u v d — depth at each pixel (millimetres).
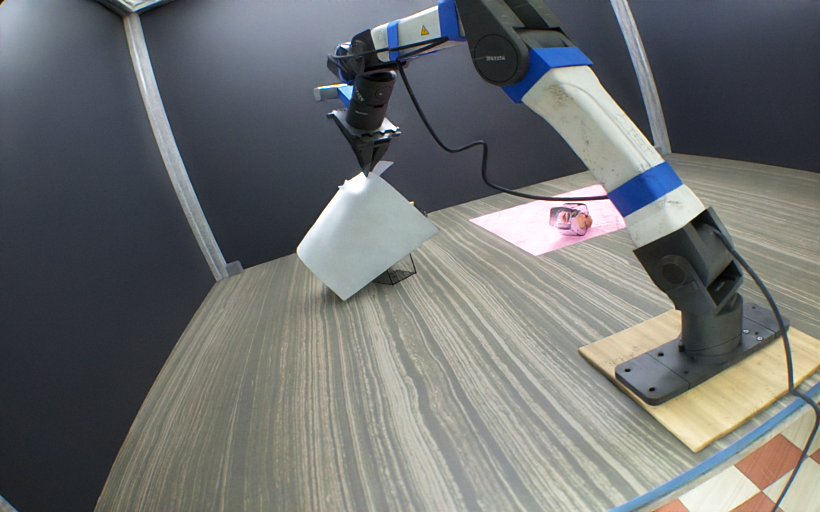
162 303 818
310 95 1141
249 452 435
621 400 381
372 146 680
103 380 513
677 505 912
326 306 809
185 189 1113
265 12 1021
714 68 1005
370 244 785
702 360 364
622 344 453
